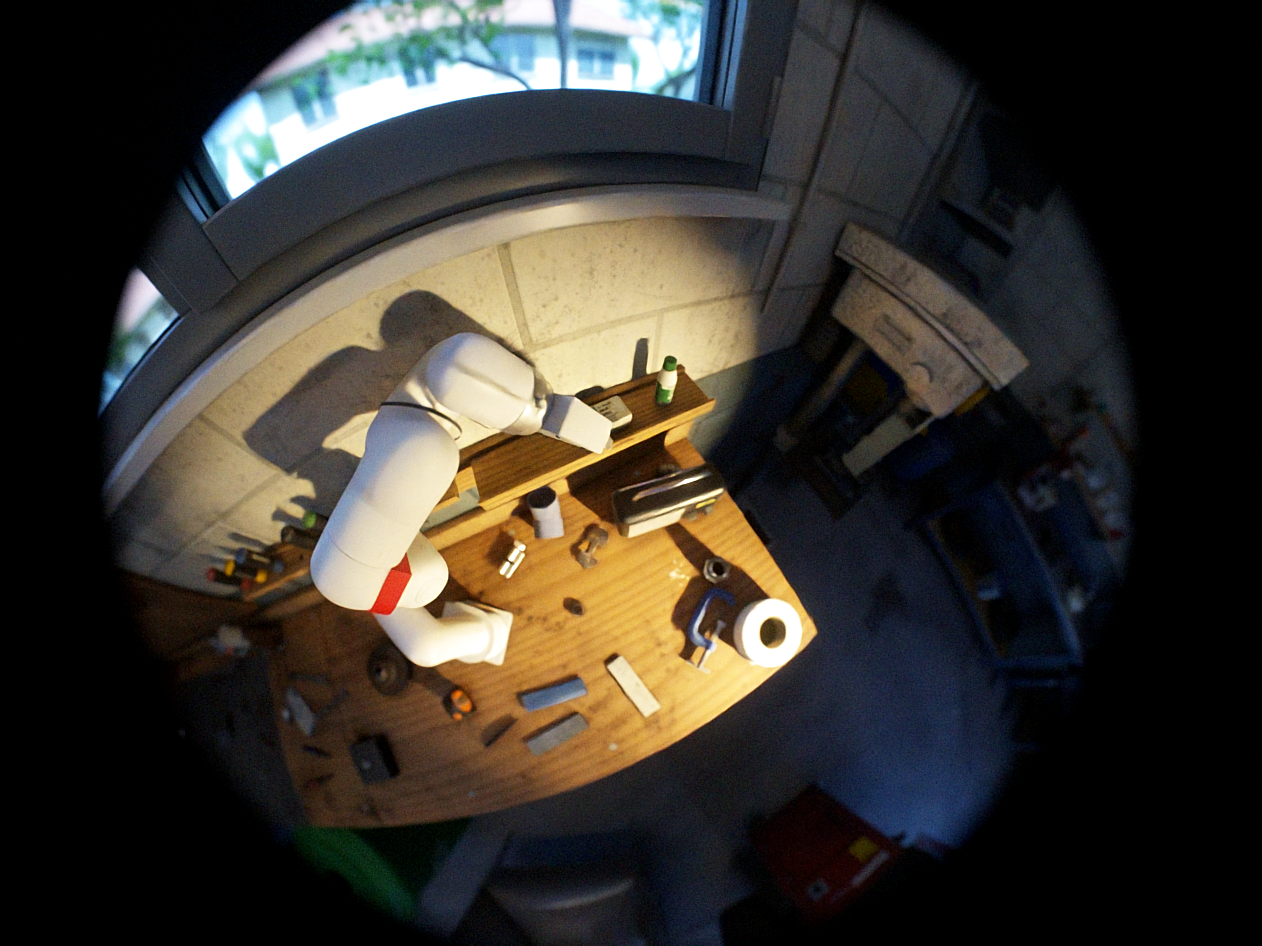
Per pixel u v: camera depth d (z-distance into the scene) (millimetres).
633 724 458
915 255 336
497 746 410
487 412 232
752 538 683
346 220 135
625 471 779
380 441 182
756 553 662
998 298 743
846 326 532
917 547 1459
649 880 519
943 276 296
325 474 314
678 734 443
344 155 88
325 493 336
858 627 1232
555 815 749
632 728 453
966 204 297
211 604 246
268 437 213
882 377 1020
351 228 143
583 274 315
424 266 177
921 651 1071
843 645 1188
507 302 297
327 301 145
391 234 170
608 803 804
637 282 361
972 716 693
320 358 208
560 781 378
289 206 87
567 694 486
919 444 1405
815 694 1060
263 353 130
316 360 206
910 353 411
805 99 172
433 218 181
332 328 196
